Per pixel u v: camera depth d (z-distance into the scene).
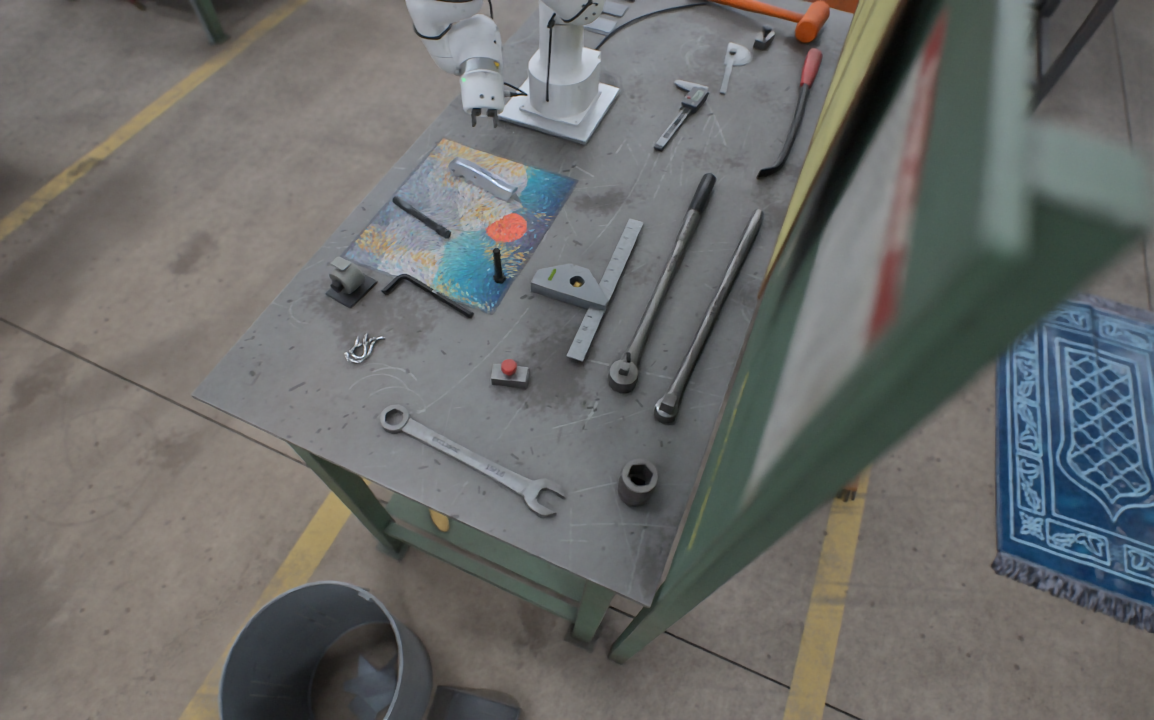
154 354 1.903
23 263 2.080
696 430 0.822
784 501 0.407
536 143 1.120
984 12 0.255
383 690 1.427
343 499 1.249
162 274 2.072
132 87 2.612
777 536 0.459
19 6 2.946
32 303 1.992
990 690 1.475
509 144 1.116
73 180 2.300
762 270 0.976
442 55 1.006
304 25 2.899
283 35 2.849
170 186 2.297
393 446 0.796
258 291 2.046
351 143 2.454
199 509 1.649
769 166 1.109
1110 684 1.487
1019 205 0.172
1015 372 1.964
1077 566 1.637
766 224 1.030
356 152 2.426
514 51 1.275
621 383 0.827
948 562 1.639
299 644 1.341
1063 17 3.202
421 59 2.775
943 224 0.204
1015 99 0.200
